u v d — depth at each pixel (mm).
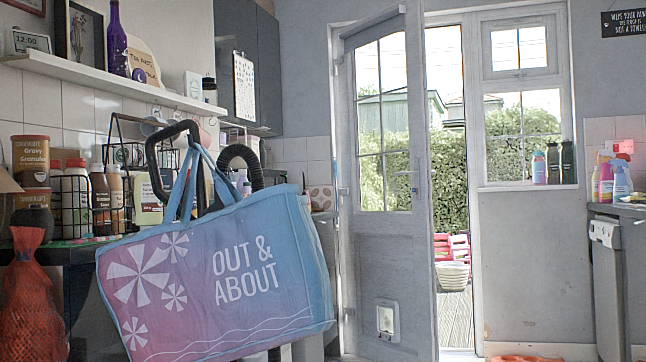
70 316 1359
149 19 2292
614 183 3123
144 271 1313
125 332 1311
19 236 1240
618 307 2686
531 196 3477
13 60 1528
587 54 3417
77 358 1375
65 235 1561
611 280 2777
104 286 1335
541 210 3462
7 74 1582
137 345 1286
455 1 3610
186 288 1282
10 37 1541
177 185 1412
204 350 1274
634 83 3352
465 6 3595
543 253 3456
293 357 2163
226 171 1498
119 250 1339
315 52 3833
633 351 2522
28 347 1175
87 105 1898
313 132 3830
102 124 1968
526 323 3475
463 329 4383
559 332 3429
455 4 3610
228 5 3101
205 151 1458
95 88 1934
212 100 2797
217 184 1386
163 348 1287
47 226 1410
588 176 3401
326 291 1310
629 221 2487
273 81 3721
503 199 3516
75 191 1544
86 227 1591
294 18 3872
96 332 1445
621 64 3370
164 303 1283
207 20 2783
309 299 1234
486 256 3537
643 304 2320
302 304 1231
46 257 1353
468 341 4343
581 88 3423
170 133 1532
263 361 1743
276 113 3749
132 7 2183
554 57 3569
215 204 1491
